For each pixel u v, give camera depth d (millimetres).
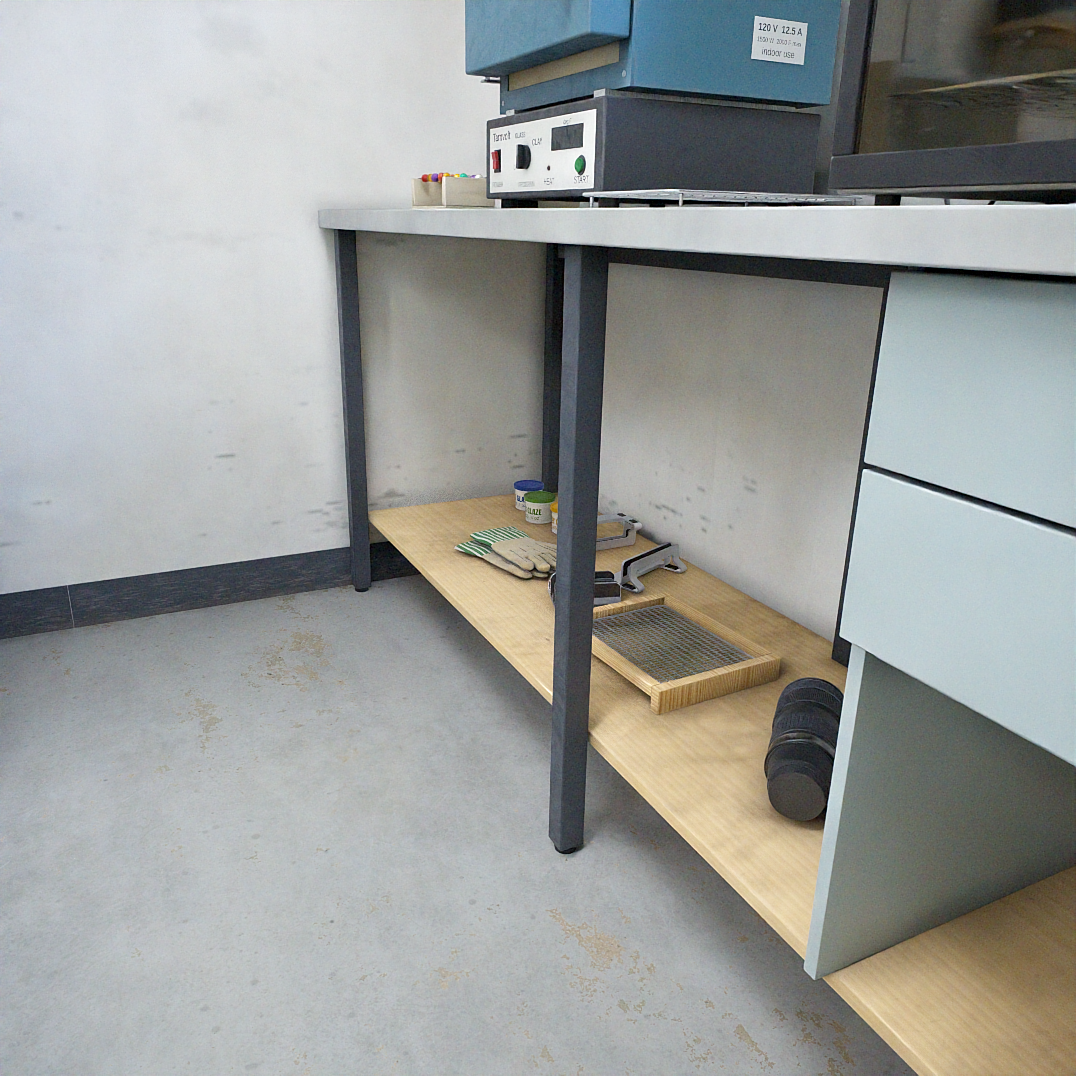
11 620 1971
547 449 2370
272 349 2044
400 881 1275
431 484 2322
